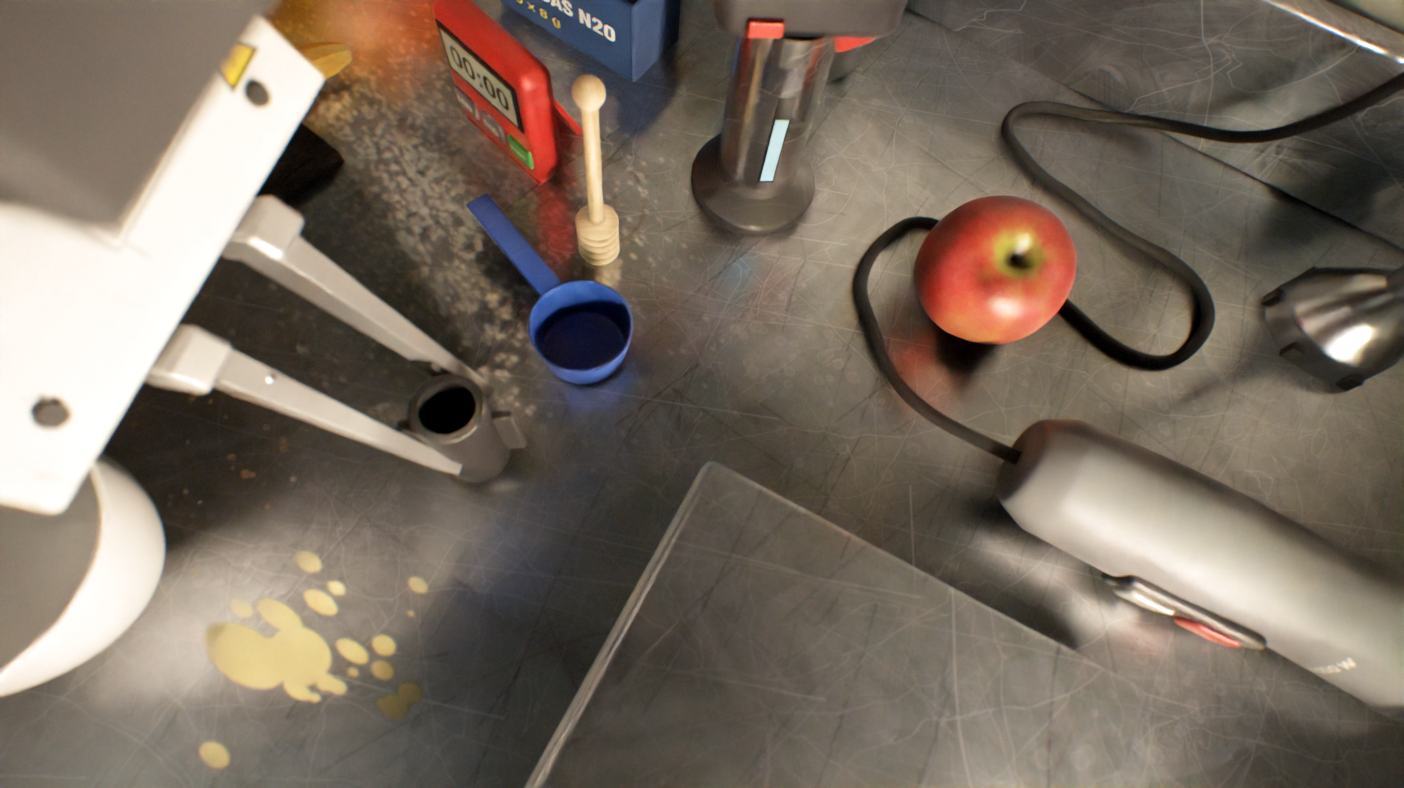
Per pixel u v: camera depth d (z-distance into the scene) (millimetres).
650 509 310
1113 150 417
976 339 330
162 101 62
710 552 266
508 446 291
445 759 267
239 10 67
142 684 267
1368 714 305
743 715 245
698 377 336
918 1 437
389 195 359
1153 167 415
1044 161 409
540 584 294
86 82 56
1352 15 344
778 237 371
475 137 378
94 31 55
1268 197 414
